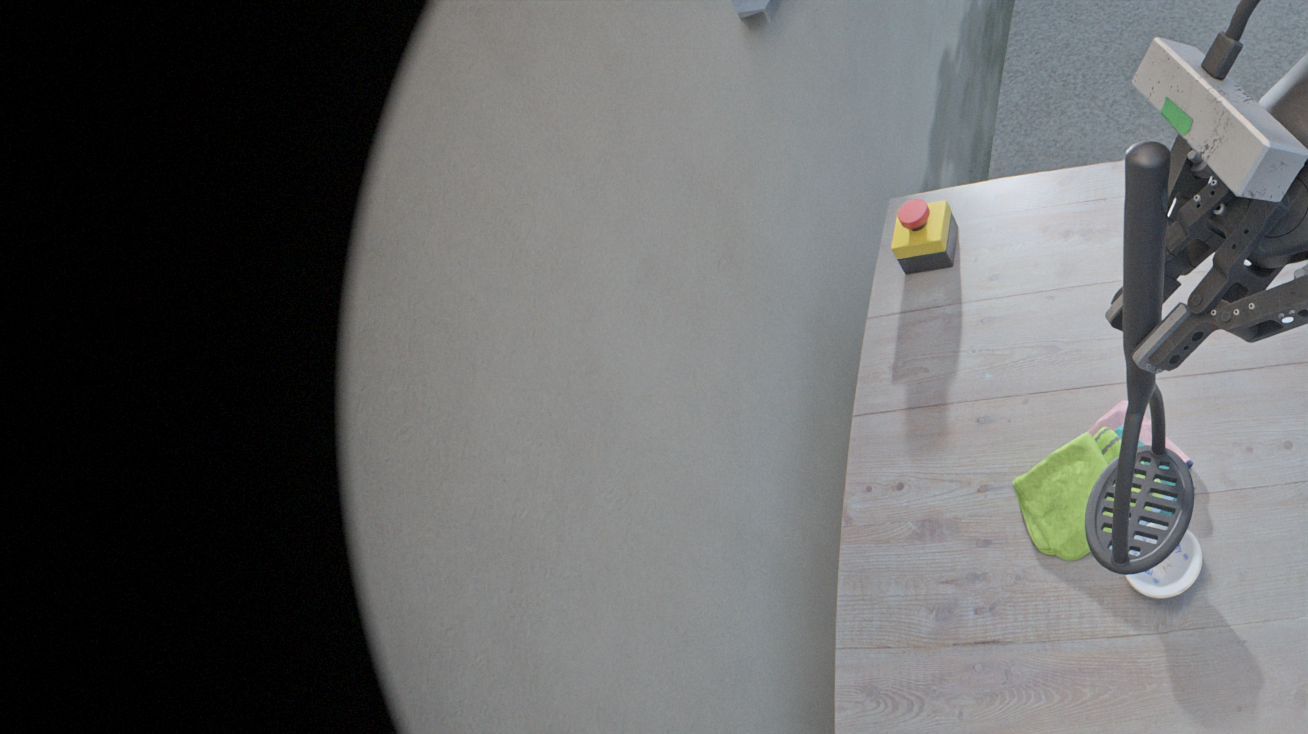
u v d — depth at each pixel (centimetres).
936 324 93.4
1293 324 37.7
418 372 32.6
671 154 67.7
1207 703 72.5
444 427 35.2
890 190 136.7
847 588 77.7
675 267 69.2
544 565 45.1
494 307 41.4
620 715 50.7
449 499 35.0
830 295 109.5
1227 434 85.8
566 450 50.0
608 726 48.6
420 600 30.2
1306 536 80.3
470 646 34.5
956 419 87.2
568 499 49.6
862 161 123.5
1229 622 76.3
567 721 43.4
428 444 33.3
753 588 79.0
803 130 100.8
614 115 56.8
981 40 207.2
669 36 64.8
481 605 36.6
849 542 80.2
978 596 77.6
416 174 31.1
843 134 115.4
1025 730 71.2
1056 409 87.6
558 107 47.9
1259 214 36.6
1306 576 78.3
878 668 73.7
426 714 28.0
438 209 34.1
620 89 57.2
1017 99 226.2
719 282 78.4
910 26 147.5
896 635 75.5
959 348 91.7
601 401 55.7
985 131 209.5
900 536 80.6
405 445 30.8
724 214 79.6
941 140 169.1
